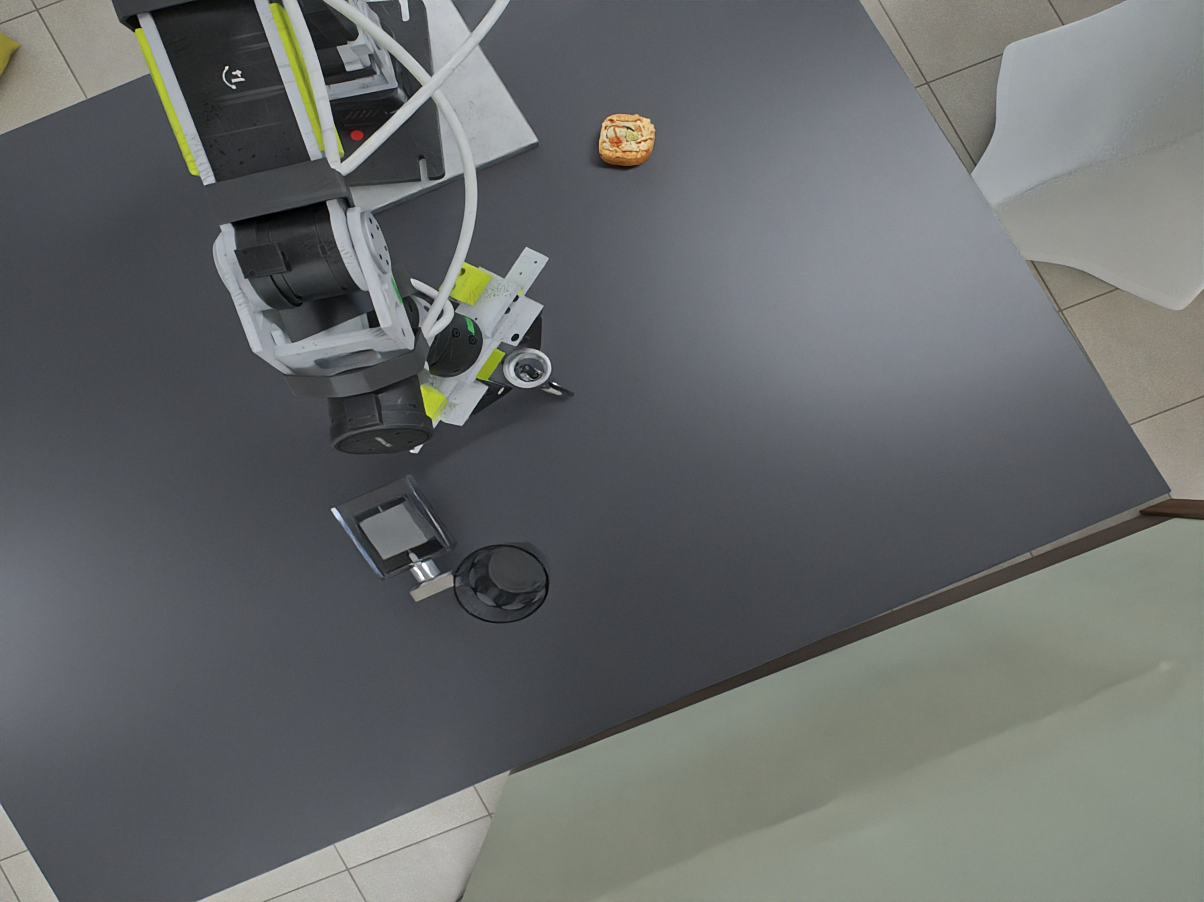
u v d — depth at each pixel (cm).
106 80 180.3
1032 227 163.9
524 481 89.2
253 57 45.8
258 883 176.0
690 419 89.3
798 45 90.3
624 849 114.1
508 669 88.7
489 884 119.3
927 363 89.4
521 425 89.3
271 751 88.5
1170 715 95.0
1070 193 150.2
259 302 49.4
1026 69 169.7
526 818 139.3
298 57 45.9
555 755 167.2
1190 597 125.4
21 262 89.8
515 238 89.8
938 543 89.0
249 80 46.1
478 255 89.8
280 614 88.9
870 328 89.5
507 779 163.7
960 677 128.6
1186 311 178.7
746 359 89.5
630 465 89.2
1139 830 77.5
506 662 88.7
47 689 88.7
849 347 89.5
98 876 88.2
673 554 89.0
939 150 90.0
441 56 88.8
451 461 89.2
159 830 88.3
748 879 94.7
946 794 96.6
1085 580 150.4
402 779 88.4
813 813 104.0
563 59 90.3
